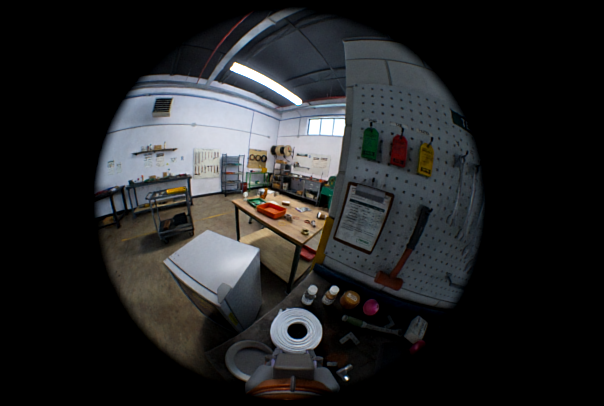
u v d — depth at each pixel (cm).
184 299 74.4
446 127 11.5
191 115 248.3
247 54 141.1
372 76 24.1
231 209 322.8
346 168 41.5
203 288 38.5
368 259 40.5
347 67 28.4
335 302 39.0
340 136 386.0
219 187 432.0
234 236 211.9
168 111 155.4
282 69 219.6
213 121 318.6
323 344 21.6
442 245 18.9
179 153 269.9
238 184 498.4
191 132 275.4
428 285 20.8
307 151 489.7
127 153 113.9
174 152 254.6
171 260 44.9
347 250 46.3
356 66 25.7
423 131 19.3
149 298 46.0
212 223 237.5
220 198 394.0
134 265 64.1
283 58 168.6
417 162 24.0
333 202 49.7
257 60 173.3
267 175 597.9
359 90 29.1
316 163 473.8
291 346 18.8
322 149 445.9
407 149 25.5
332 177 415.9
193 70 138.4
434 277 19.4
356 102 31.8
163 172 221.8
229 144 404.6
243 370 9.8
